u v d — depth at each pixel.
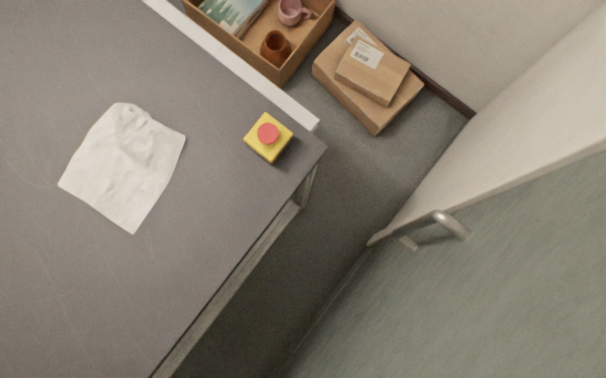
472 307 0.540
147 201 1.117
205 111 1.149
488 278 0.558
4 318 1.082
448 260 0.760
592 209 0.451
